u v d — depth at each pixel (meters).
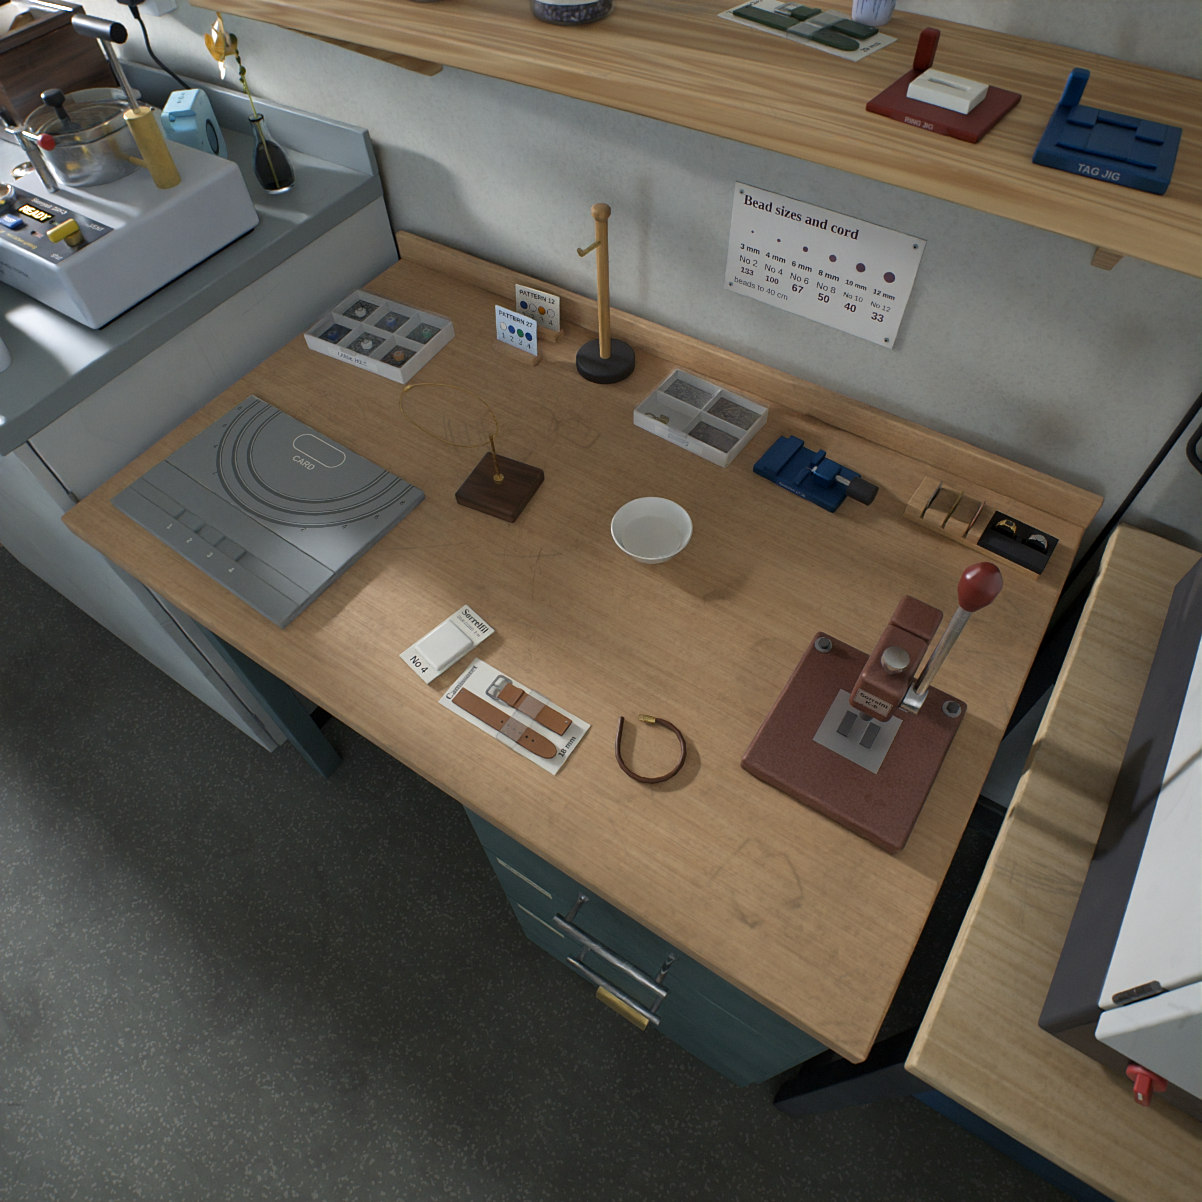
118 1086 1.248
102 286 0.884
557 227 1.022
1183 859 0.469
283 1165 1.183
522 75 0.613
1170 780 0.547
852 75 0.567
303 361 1.055
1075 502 0.837
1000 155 0.496
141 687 1.676
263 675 1.248
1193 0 0.533
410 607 0.821
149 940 1.379
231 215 0.979
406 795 1.523
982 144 0.504
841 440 0.940
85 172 0.920
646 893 0.651
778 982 0.609
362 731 0.753
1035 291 0.743
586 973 0.906
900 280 0.811
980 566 0.523
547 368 1.030
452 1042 1.278
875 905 0.639
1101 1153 0.520
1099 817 0.653
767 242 0.866
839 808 0.666
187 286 0.959
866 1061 0.748
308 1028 1.294
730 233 0.884
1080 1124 0.530
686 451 0.937
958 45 0.596
